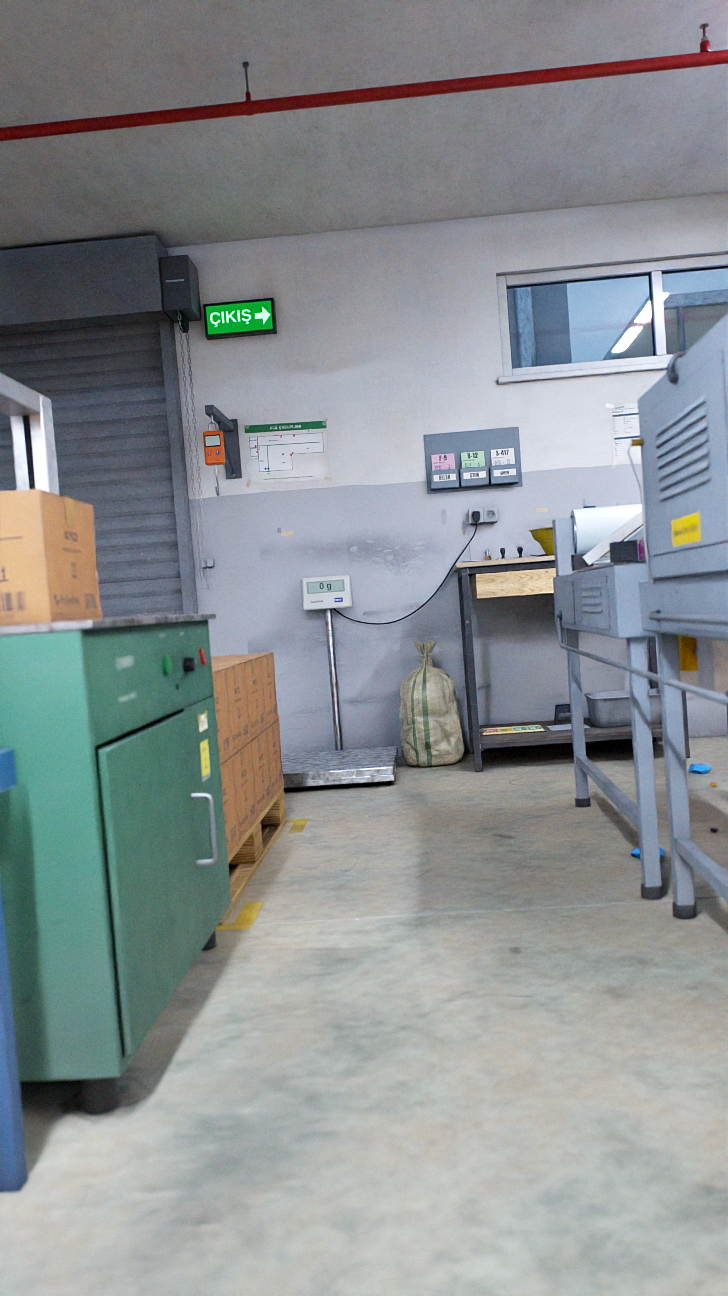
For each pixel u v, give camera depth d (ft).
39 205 14.549
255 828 10.208
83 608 6.633
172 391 16.419
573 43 11.319
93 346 16.671
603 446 16.342
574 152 14.140
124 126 11.313
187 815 6.661
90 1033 5.121
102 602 16.765
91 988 5.109
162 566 16.701
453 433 16.456
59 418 16.733
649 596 7.416
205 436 15.144
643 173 15.042
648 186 15.548
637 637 8.054
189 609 16.579
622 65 10.922
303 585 16.240
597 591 8.835
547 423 16.375
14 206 14.518
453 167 14.330
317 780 14.183
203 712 7.567
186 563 16.545
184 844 6.529
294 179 14.327
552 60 11.648
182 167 13.677
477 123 13.055
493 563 14.569
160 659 6.471
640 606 8.027
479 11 10.563
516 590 14.649
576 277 16.379
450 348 16.405
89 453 16.749
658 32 11.226
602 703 15.139
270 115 12.432
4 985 4.612
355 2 10.241
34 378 16.770
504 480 16.278
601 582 8.610
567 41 11.269
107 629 5.451
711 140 14.090
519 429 16.405
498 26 10.868
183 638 7.118
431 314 16.395
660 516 6.732
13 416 7.743
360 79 11.745
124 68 11.133
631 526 9.972
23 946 5.118
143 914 5.544
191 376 16.668
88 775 5.055
